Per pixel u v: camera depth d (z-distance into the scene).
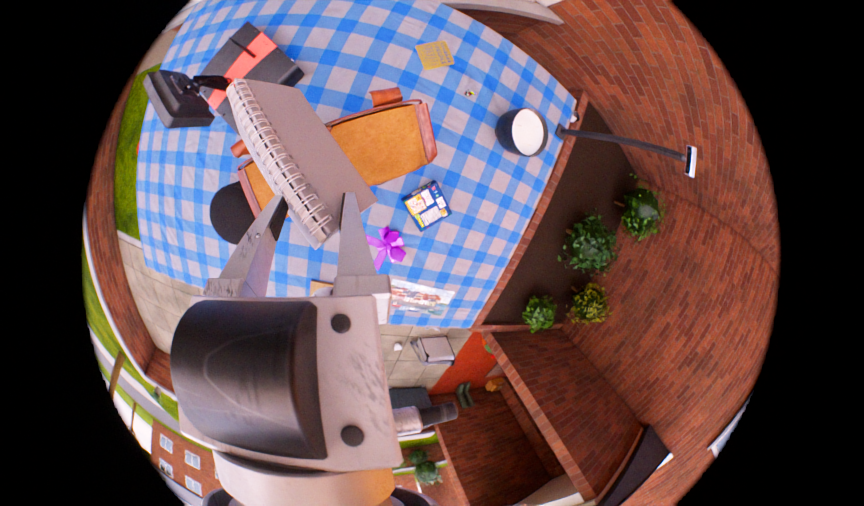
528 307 1.915
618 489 0.416
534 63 0.552
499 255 0.945
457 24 0.431
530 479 1.806
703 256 1.024
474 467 1.994
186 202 0.416
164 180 0.324
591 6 0.307
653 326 1.545
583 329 2.485
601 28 0.425
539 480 1.773
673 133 0.727
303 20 0.294
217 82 0.241
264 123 0.096
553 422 1.241
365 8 0.334
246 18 0.181
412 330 2.145
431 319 1.014
